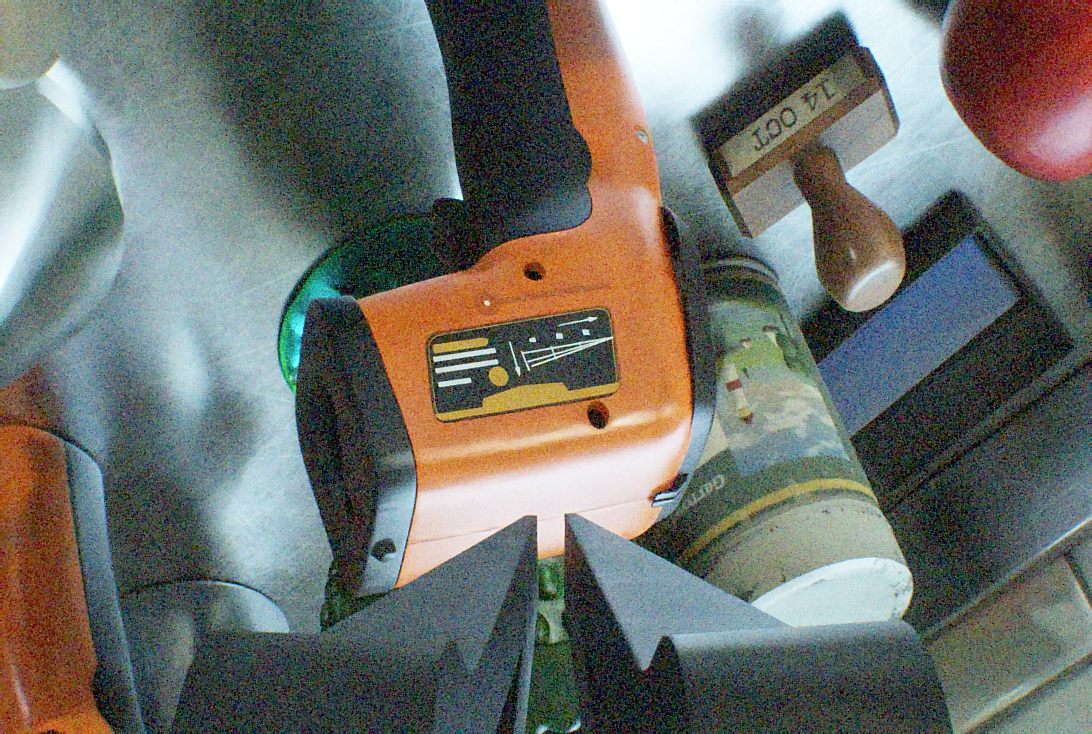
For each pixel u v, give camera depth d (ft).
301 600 1.793
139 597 1.633
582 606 0.487
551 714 1.020
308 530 1.682
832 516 1.384
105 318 1.306
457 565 0.466
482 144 0.987
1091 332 2.020
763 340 1.509
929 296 1.701
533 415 0.808
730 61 1.349
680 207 1.484
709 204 1.498
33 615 1.258
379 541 0.795
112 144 1.163
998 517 2.098
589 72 1.042
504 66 1.024
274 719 0.299
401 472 0.766
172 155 1.193
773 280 1.610
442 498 0.788
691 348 0.871
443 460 0.779
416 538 0.807
